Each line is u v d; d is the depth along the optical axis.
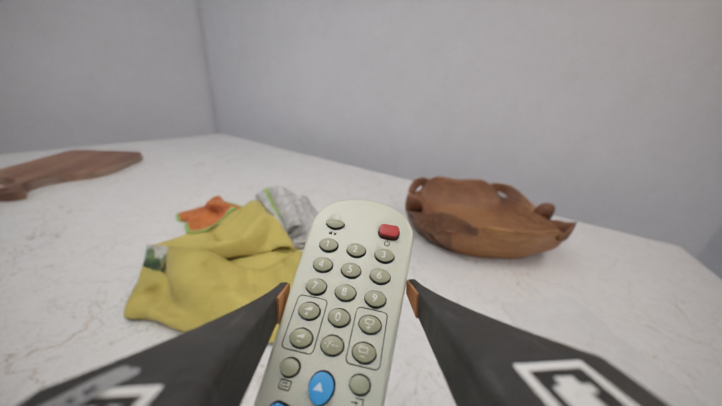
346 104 1.157
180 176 0.723
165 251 0.374
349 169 0.960
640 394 0.052
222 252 0.369
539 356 0.062
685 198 0.754
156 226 0.482
